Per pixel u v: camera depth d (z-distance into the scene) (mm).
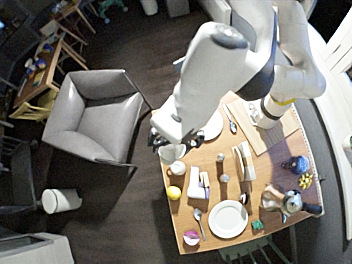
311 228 753
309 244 747
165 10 2257
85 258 1356
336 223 504
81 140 1028
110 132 1192
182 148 455
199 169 736
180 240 651
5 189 1962
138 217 1415
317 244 649
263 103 616
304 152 643
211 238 628
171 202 716
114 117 1217
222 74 191
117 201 1501
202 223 659
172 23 2102
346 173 469
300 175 618
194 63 198
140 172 1545
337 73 530
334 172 561
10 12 1967
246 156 587
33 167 1894
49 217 1598
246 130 733
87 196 1580
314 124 700
